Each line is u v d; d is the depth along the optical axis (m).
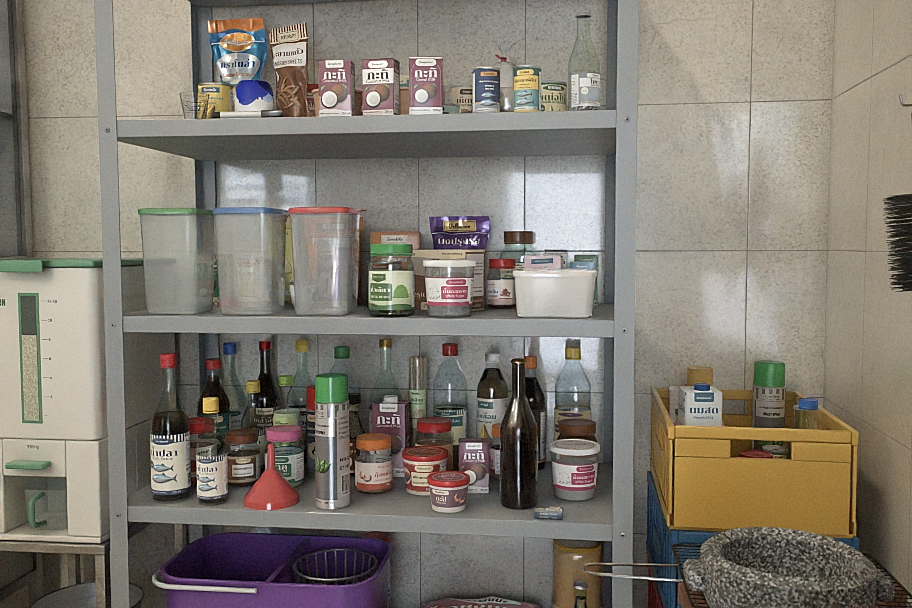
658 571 1.777
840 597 0.822
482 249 1.757
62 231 2.152
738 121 1.924
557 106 1.850
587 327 1.538
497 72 1.578
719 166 1.935
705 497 1.540
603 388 2.002
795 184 1.917
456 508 1.622
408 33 2.007
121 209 2.128
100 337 1.743
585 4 1.951
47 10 2.119
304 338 2.088
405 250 1.600
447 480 1.622
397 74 1.596
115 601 1.689
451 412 1.926
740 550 0.964
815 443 1.506
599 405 2.005
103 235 1.643
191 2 2.008
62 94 2.128
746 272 1.943
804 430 1.508
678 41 1.930
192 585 1.690
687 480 1.542
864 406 1.670
